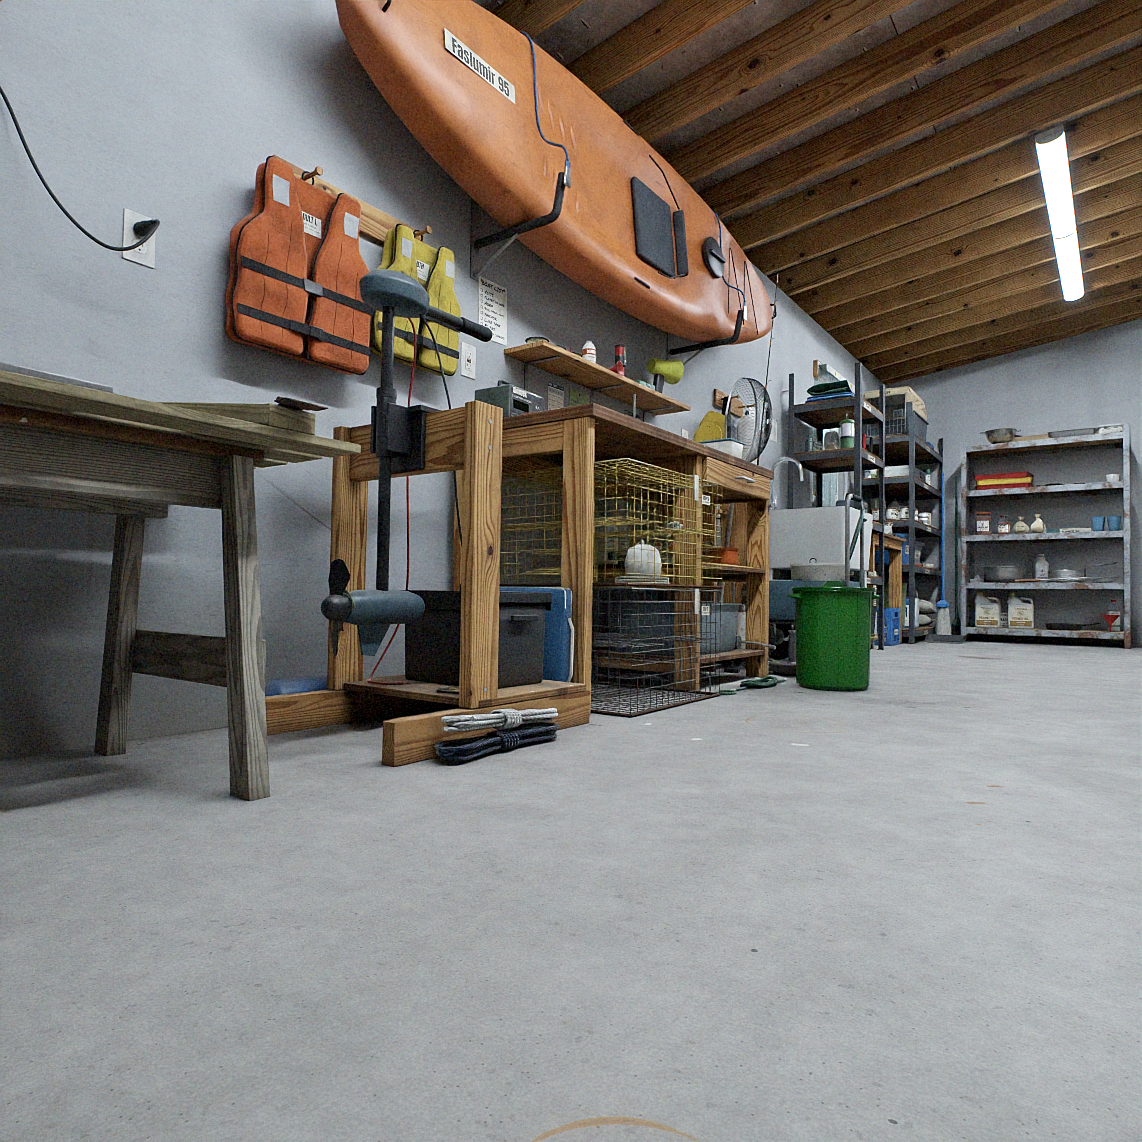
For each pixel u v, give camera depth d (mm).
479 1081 537
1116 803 1306
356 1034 591
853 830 1131
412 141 2405
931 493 6858
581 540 2173
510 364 2786
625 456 2800
